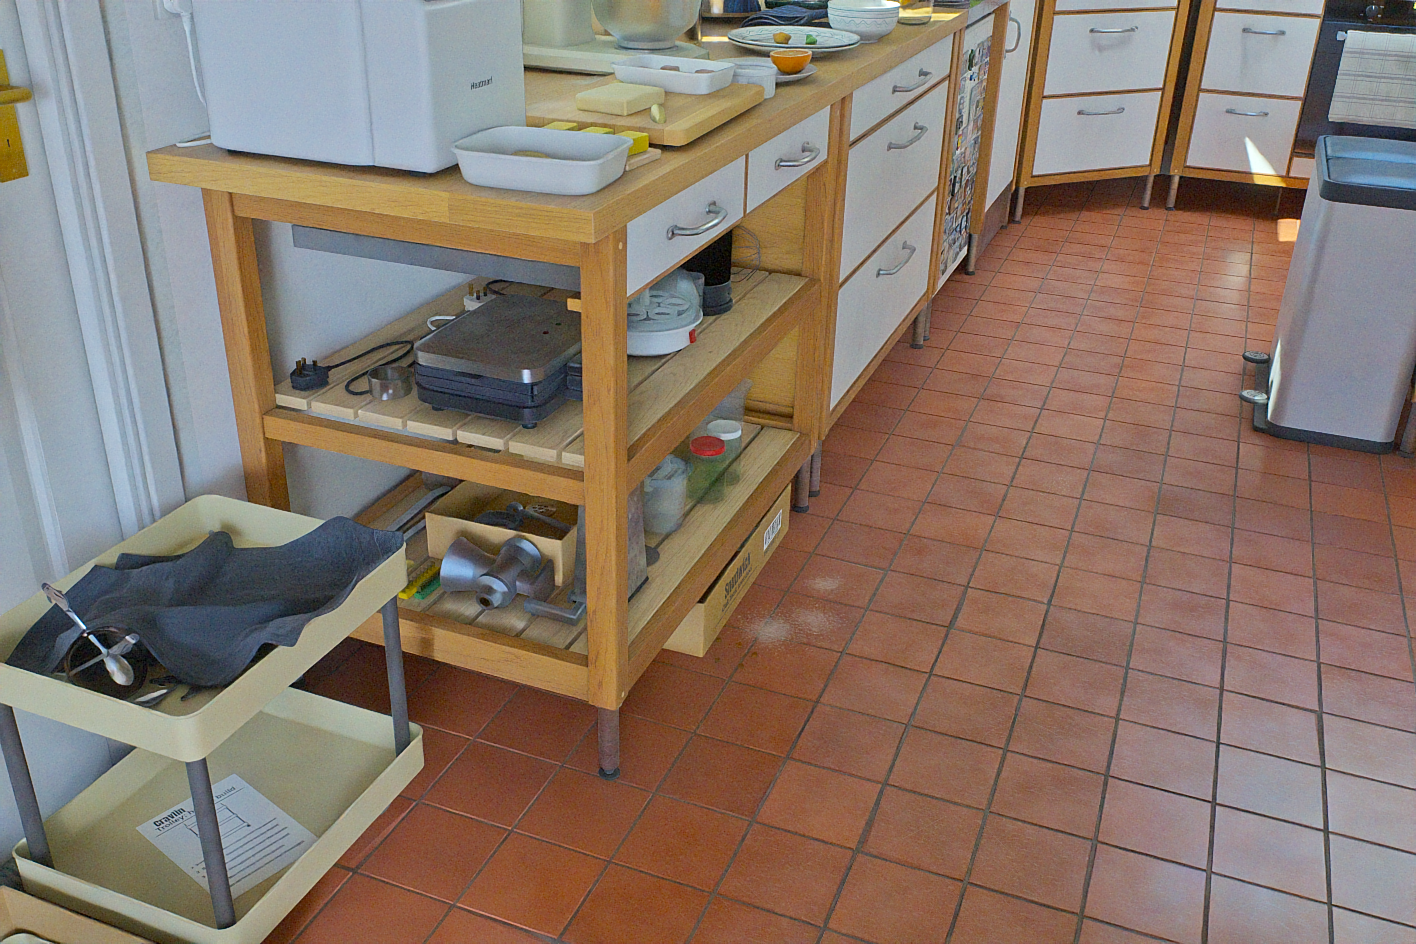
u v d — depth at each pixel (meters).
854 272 2.747
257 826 1.736
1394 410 3.022
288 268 2.007
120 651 1.466
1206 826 1.900
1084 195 5.227
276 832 1.726
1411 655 2.317
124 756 1.933
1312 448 3.094
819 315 2.534
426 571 2.103
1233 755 2.048
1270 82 4.728
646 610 2.038
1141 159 4.927
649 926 1.702
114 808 1.761
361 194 1.590
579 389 1.869
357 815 1.711
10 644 1.547
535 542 2.076
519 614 2.019
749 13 2.915
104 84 1.599
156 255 1.747
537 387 1.808
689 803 1.922
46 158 1.608
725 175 1.912
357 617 1.623
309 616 1.476
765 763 2.005
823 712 2.124
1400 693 2.208
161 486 1.820
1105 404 3.305
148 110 1.688
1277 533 2.710
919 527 2.697
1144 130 4.875
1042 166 4.751
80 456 1.747
